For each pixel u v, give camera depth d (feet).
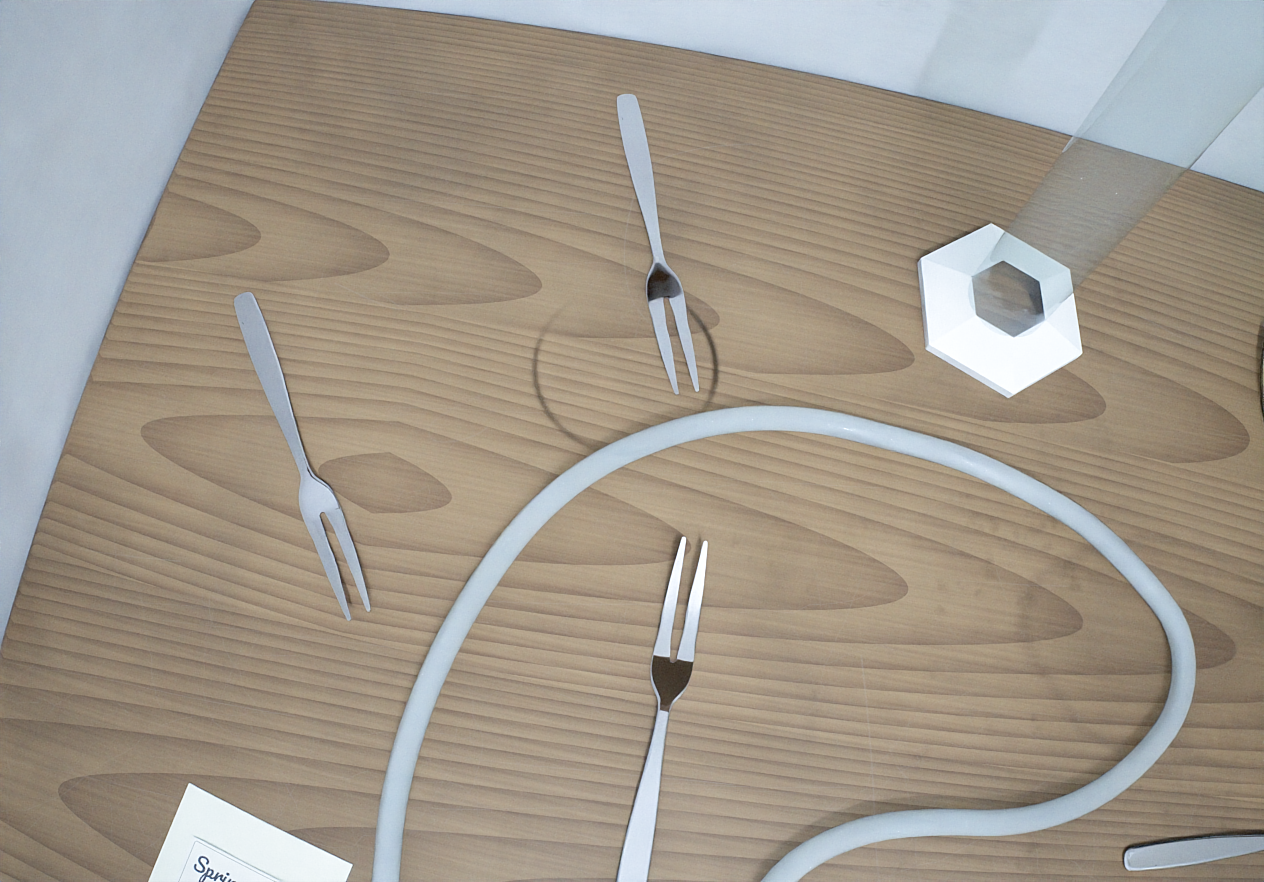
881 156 1.369
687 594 1.176
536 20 1.458
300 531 1.191
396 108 1.383
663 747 1.110
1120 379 1.271
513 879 1.072
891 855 1.084
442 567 1.181
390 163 1.353
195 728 1.115
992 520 1.208
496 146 1.363
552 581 1.178
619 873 1.071
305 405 1.241
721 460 1.227
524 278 1.299
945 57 1.342
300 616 1.159
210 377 1.251
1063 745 1.123
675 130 1.375
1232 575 1.189
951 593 1.180
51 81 1.044
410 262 1.305
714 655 1.154
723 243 1.320
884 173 1.360
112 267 1.283
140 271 1.299
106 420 1.231
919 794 1.106
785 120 1.384
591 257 1.310
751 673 1.148
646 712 1.133
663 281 1.291
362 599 1.140
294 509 1.199
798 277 1.306
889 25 1.308
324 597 1.167
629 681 1.144
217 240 1.314
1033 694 1.142
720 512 1.207
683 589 1.178
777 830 1.093
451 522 1.198
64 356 1.211
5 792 1.080
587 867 1.078
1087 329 1.292
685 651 1.149
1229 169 1.390
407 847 1.080
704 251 1.315
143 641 1.145
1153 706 1.137
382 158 1.356
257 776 1.100
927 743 1.124
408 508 1.202
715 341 1.275
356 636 1.154
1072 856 1.082
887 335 1.283
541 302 1.289
